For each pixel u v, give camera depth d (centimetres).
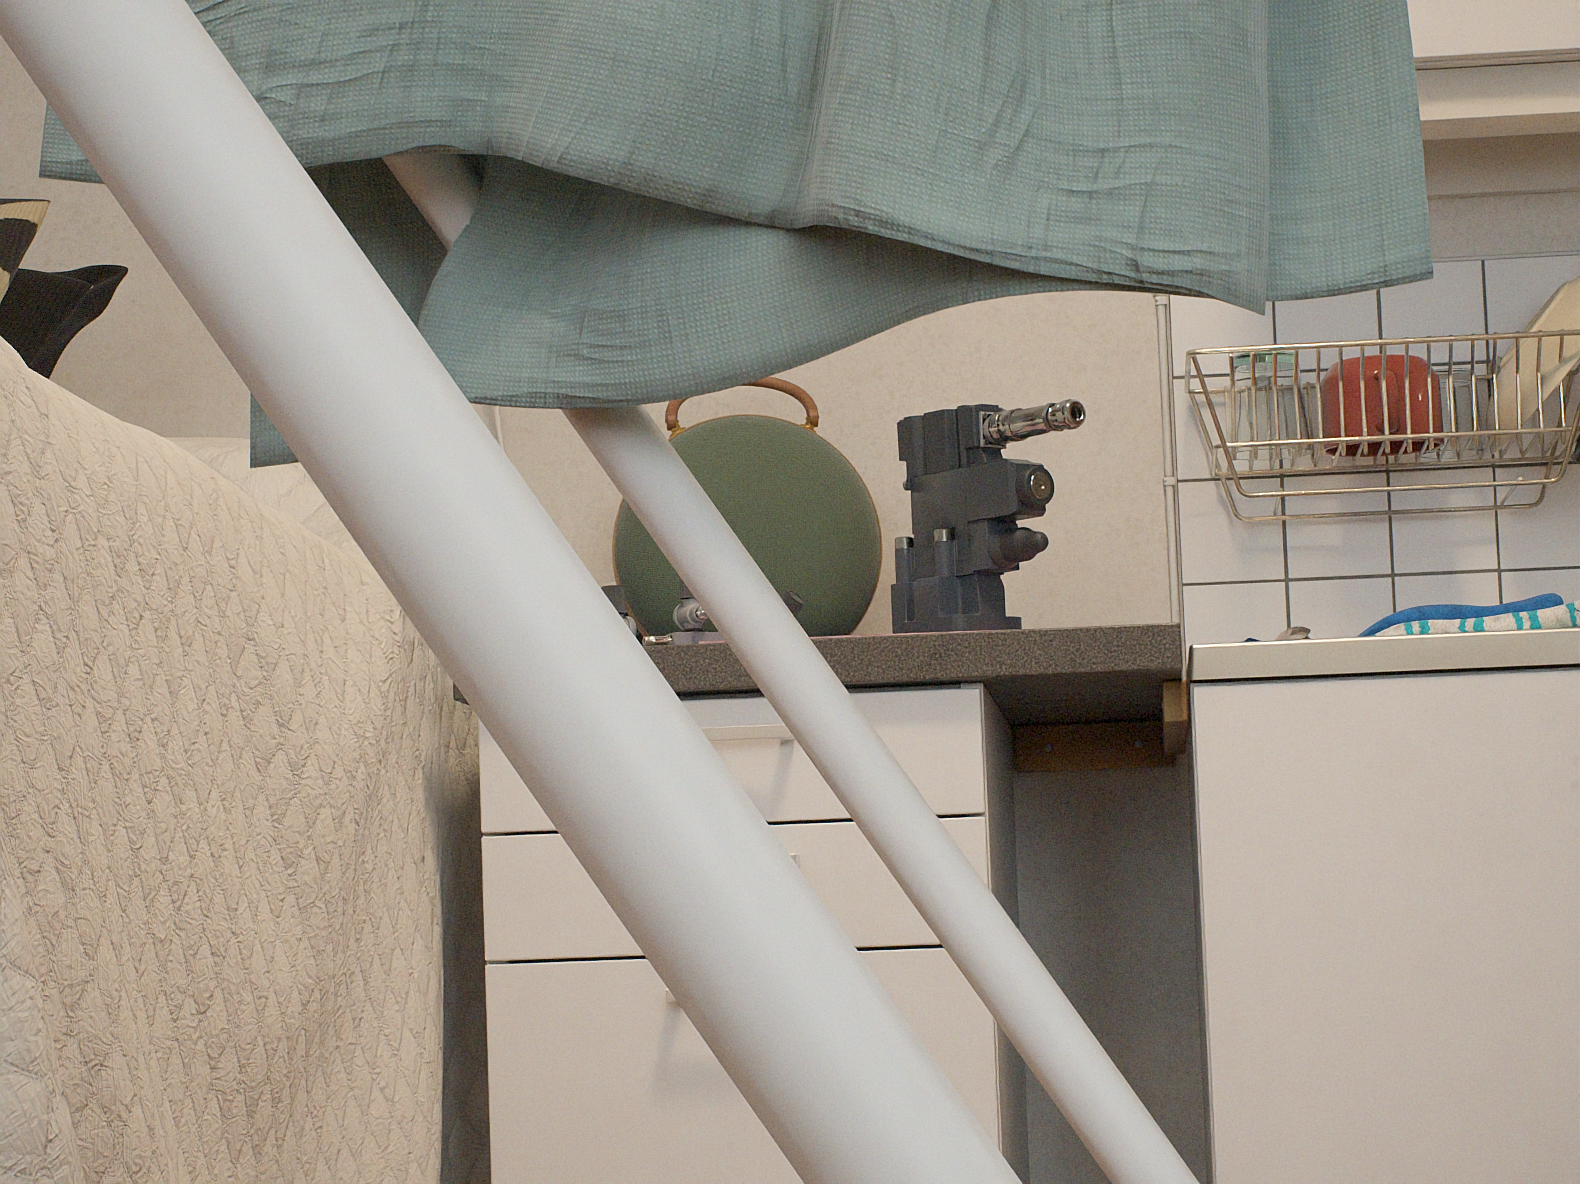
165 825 237.8
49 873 212.4
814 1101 32.5
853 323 81.2
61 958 214.0
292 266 33.6
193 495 250.9
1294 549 374.9
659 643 326.4
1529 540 372.8
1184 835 374.1
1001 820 342.1
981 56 78.6
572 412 84.8
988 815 315.9
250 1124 259.0
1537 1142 310.0
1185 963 373.0
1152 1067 372.3
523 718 33.1
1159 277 79.0
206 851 247.7
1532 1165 309.9
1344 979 312.6
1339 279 81.2
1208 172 79.3
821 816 314.7
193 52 34.1
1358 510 374.6
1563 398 351.2
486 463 33.6
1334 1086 311.9
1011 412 325.7
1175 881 373.8
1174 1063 372.2
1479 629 342.2
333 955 280.9
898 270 80.6
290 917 269.5
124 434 238.6
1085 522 377.8
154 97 33.8
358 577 301.1
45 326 344.9
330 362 33.4
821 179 79.4
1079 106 79.5
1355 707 314.5
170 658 241.0
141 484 237.4
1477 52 342.9
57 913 213.5
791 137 81.5
